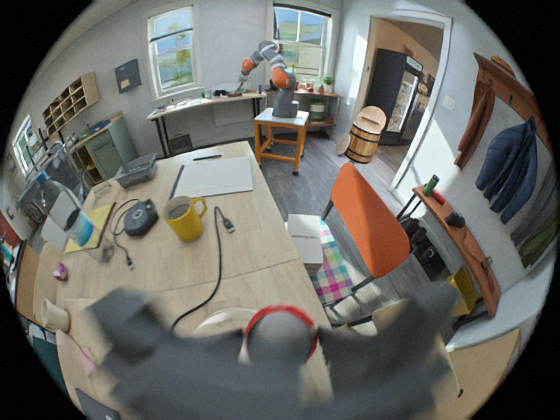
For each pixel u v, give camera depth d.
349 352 0.060
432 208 0.948
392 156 2.375
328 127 2.579
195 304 0.306
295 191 1.642
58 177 0.588
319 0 0.942
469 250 0.678
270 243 0.419
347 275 0.650
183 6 0.659
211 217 0.464
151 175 0.562
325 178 1.806
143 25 0.612
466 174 0.793
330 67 1.836
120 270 0.323
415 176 1.354
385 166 2.116
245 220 0.463
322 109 2.195
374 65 1.874
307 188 1.679
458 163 0.846
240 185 0.549
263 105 2.099
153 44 0.944
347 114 2.051
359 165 2.052
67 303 0.186
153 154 0.591
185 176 0.578
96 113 1.088
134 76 1.034
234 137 2.327
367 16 0.854
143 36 0.739
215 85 1.666
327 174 1.859
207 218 0.461
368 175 1.915
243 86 1.788
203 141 2.189
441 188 1.084
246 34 1.252
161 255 0.372
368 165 2.077
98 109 1.073
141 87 1.248
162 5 0.504
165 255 0.374
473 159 0.688
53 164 0.393
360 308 0.936
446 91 0.684
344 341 0.068
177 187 0.537
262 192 0.538
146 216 0.411
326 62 1.781
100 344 0.169
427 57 1.631
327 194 1.636
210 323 0.270
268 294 0.335
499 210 0.487
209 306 0.307
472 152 0.648
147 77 1.195
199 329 0.257
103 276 0.297
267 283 0.352
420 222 1.389
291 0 0.927
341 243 1.273
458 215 0.827
